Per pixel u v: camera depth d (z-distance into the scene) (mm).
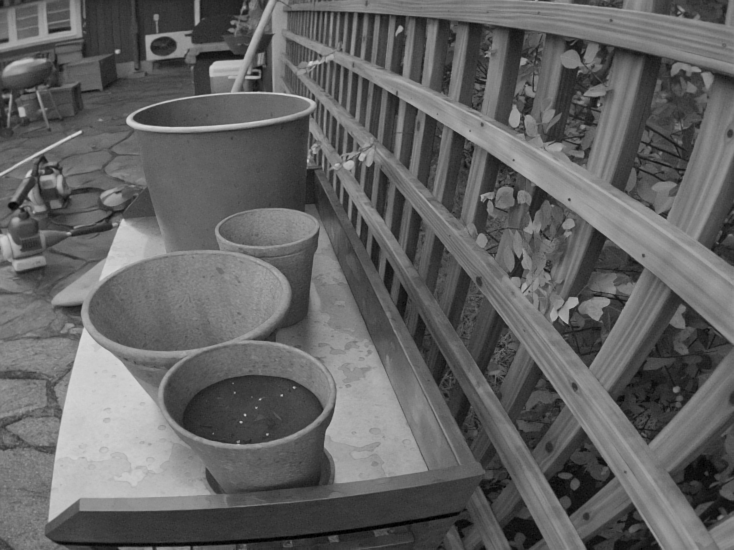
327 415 353
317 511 381
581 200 446
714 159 308
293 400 417
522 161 537
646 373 621
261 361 432
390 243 1083
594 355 847
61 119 4865
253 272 563
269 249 584
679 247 333
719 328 299
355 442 523
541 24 440
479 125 622
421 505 412
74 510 337
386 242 1092
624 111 391
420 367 511
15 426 1324
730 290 288
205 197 707
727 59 246
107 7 6786
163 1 6976
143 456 487
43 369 1569
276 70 3100
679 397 551
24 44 6798
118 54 7464
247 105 849
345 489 374
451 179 815
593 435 443
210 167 672
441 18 668
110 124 4577
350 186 1376
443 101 718
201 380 418
